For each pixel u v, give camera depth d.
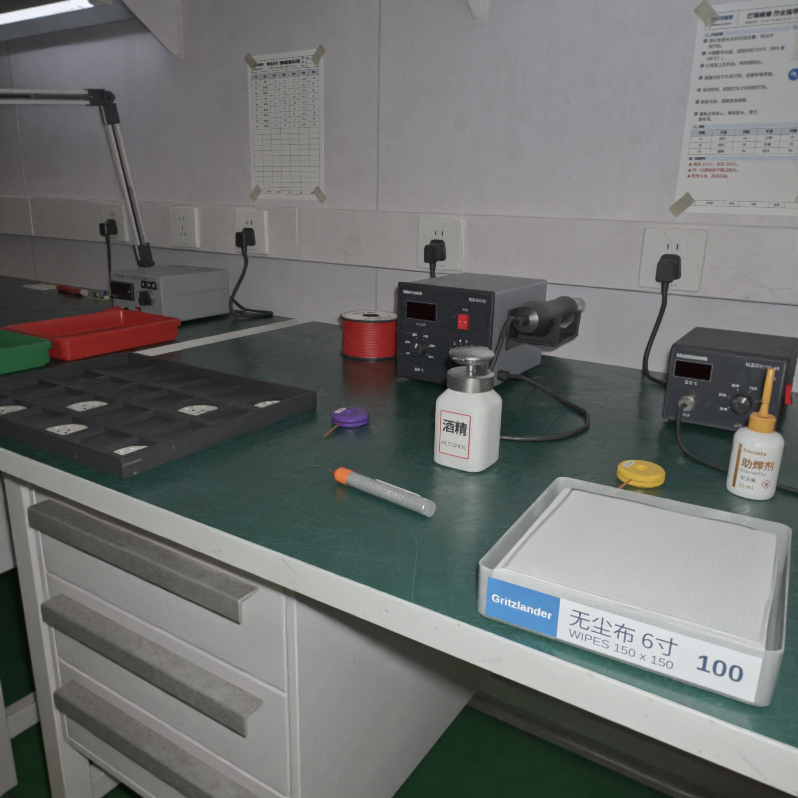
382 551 0.515
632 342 1.097
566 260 1.083
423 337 0.944
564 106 1.070
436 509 0.585
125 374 0.954
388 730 0.823
